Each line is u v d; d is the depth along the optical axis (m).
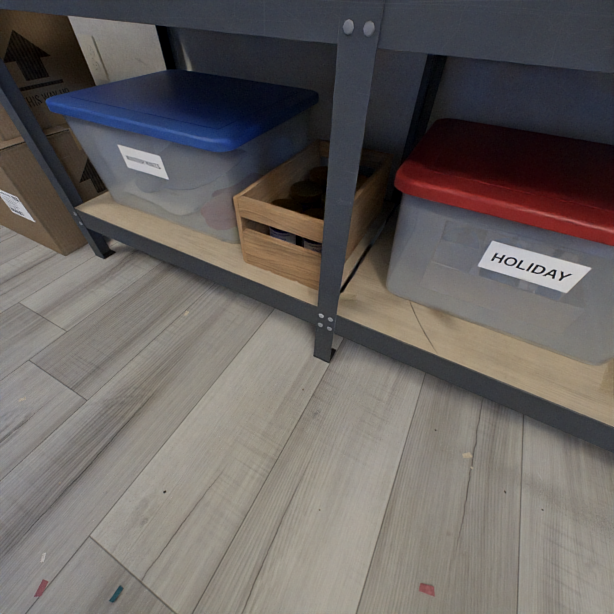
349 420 0.538
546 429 0.535
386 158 0.618
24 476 0.466
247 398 0.561
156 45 0.827
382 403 0.561
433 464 0.492
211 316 0.694
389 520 0.439
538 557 0.415
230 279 0.591
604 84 0.496
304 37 0.270
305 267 0.522
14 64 0.638
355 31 0.249
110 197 0.758
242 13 0.281
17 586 0.383
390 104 0.657
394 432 0.525
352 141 0.307
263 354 0.628
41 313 0.688
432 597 0.385
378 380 0.593
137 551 0.409
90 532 0.422
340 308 0.520
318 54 0.660
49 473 0.470
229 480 0.469
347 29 0.249
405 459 0.496
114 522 0.430
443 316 0.513
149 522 0.431
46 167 0.644
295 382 0.586
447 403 0.564
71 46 0.716
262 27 0.281
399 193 0.739
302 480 0.472
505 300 0.496
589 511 0.453
